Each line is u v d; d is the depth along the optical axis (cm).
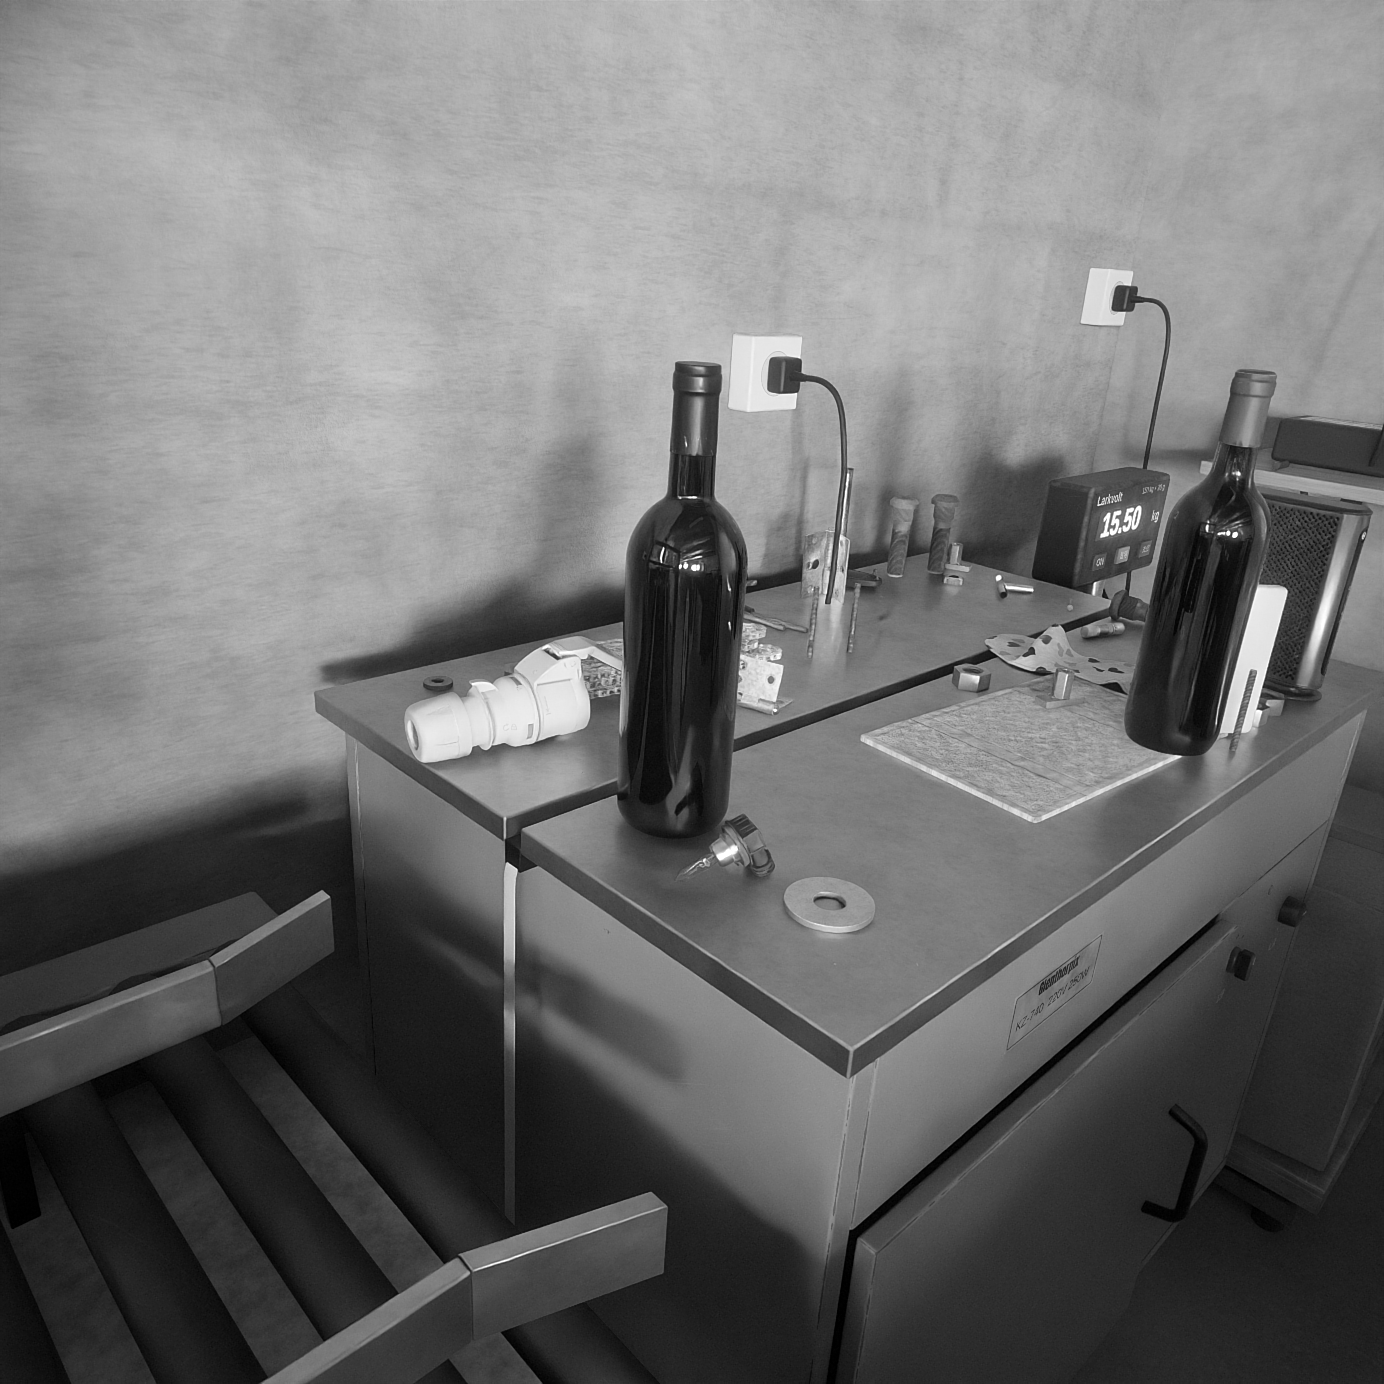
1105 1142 87.8
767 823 74.6
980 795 80.2
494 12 92.7
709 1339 72.4
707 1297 71.4
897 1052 59.5
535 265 102.9
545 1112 82.1
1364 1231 140.7
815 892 66.0
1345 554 98.5
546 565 114.9
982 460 167.7
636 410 116.9
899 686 102.8
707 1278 70.9
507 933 75.7
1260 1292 131.2
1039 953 69.7
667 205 111.4
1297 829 108.0
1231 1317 127.7
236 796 98.4
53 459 80.0
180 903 97.9
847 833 74.0
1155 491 155.5
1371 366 159.5
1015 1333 86.7
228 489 89.5
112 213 77.8
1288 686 104.3
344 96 86.3
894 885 68.1
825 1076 58.4
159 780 93.0
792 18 115.2
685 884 66.7
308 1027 73.3
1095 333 179.7
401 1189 62.6
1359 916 124.7
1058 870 71.1
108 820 91.0
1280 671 104.4
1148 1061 89.3
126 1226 58.0
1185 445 181.1
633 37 102.7
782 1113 61.7
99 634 86.0
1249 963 103.4
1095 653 113.4
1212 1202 143.7
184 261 82.0
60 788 87.6
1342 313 160.7
